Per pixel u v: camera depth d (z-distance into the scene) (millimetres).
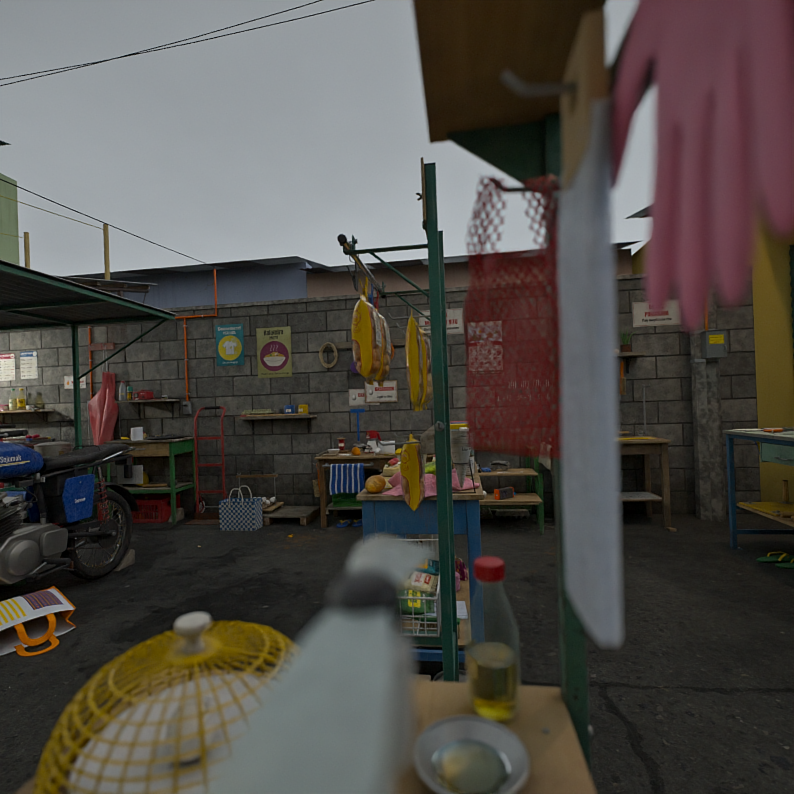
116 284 4895
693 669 1758
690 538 3355
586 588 251
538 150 484
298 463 4559
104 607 2519
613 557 237
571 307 271
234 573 2973
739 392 3975
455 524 1581
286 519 4371
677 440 4048
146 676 380
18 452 2348
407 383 4399
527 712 461
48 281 2291
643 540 3348
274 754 89
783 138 122
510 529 3758
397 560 189
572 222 275
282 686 107
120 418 4846
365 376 1262
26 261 5171
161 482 4734
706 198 167
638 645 1941
